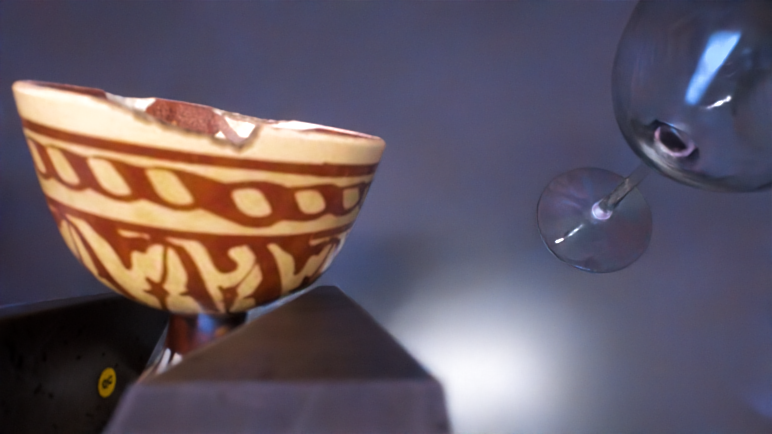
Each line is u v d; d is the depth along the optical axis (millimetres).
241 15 364
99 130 70
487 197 301
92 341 98
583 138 309
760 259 276
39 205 324
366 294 287
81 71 359
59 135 73
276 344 51
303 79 341
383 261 293
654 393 257
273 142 75
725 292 271
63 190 78
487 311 278
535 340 271
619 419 255
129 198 75
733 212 286
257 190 78
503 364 268
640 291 275
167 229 77
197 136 71
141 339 117
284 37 354
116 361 106
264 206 80
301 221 86
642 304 273
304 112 332
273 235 84
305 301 90
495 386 265
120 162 72
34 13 381
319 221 90
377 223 301
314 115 330
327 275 293
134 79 352
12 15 383
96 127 70
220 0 371
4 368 76
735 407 252
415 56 340
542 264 285
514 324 275
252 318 288
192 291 85
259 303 96
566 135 311
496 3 349
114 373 105
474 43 340
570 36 335
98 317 100
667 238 284
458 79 331
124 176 73
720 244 280
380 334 56
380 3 358
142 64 356
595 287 278
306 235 89
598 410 257
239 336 56
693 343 264
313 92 337
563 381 263
